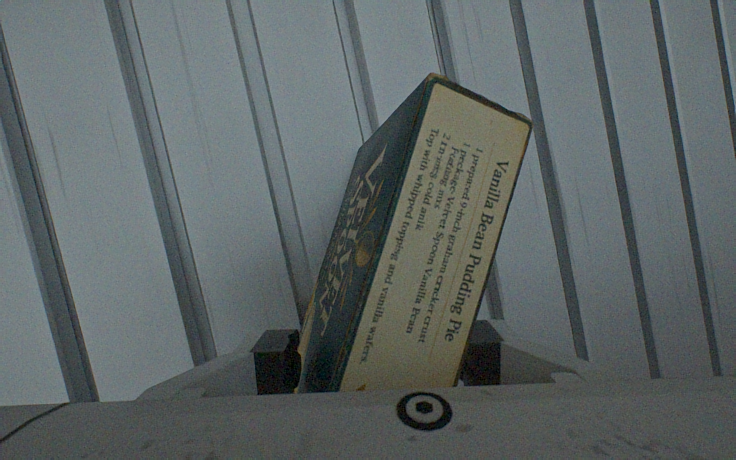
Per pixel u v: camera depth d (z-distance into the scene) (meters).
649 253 0.208
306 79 0.163
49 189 0.140
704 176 0.217
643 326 0.215
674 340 0.212
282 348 0.090
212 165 0.154
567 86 0.195
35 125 0.139
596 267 0.199
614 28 0.202
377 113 0.170
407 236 0.080
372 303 0.079
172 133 0.150
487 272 0.086
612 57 0.201
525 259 0.189
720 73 0.220
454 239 0.084
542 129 0.196
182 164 0.151
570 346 0.195
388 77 0.172
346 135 0.167
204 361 0.162
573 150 0.196
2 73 0.144
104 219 0.144
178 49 0.151
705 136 0.217
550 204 0.203
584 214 0.197
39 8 0.139
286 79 0.161
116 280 0.145
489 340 0.089
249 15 0.168
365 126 0.181
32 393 0.139
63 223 0.141
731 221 0.222
